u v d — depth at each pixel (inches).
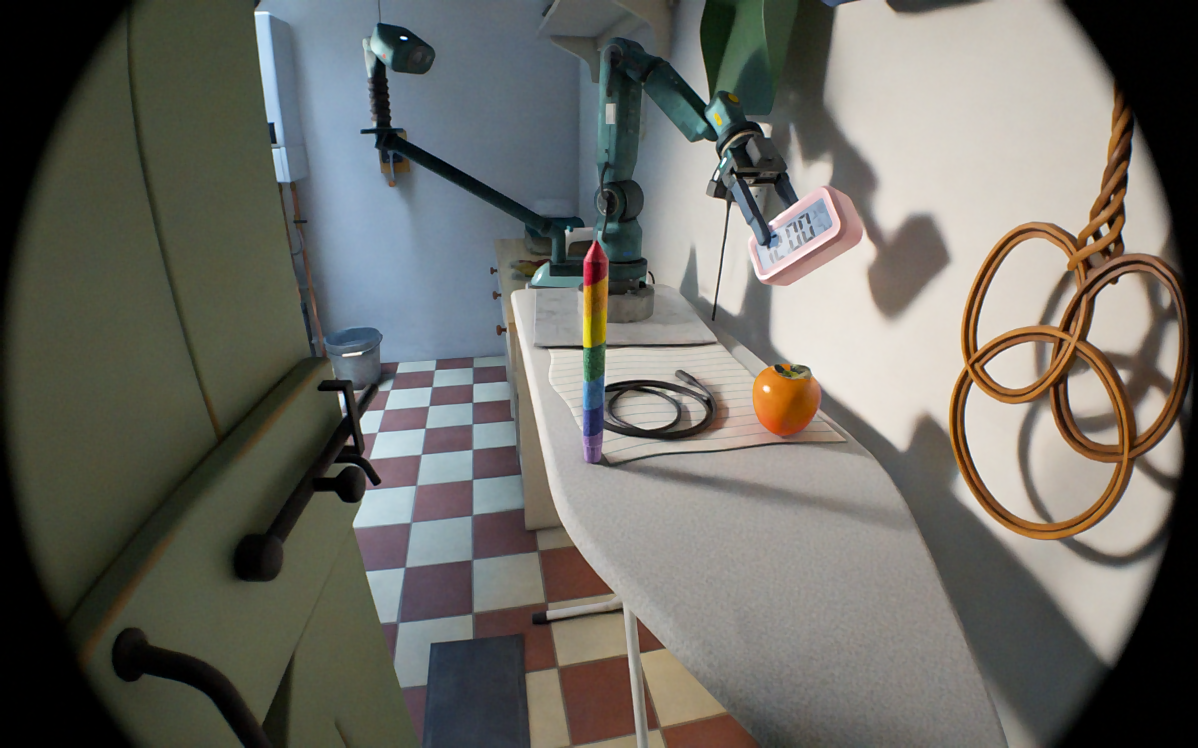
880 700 12.53
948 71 20.55
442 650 50.67
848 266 28.87
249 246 11.90
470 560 62.39
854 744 11.51
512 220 106.71
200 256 10.05
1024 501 18.88
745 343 41.59
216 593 9.09
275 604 11.22
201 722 8.06
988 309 20.19
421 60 29.94
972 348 18.18
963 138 20.39
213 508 9.22
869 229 26.90
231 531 9.76
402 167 97.29
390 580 58.89
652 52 57.15
